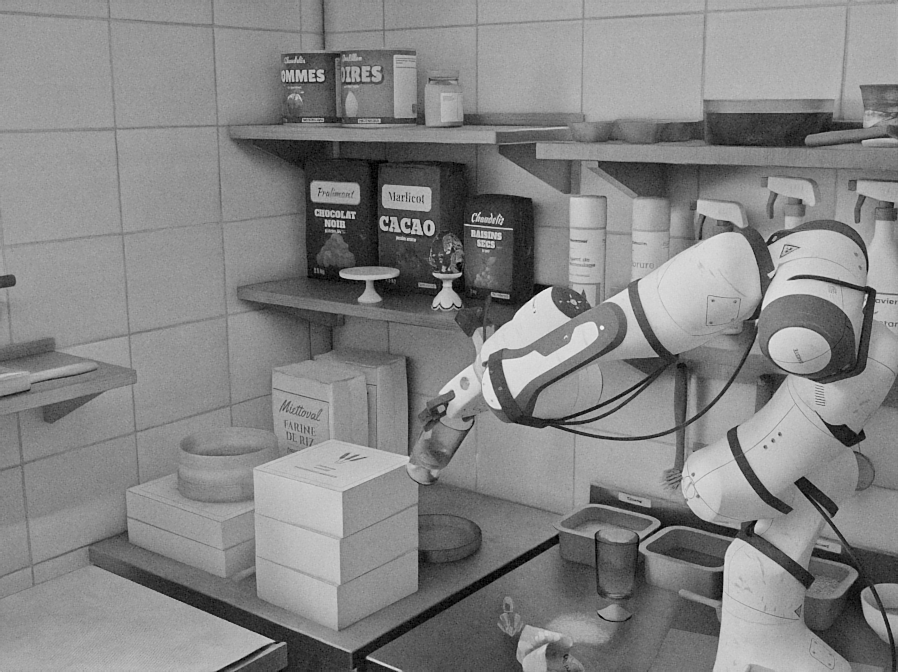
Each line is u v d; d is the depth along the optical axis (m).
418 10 2.315
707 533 2.032
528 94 2.183
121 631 1.803
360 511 1.799
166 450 2.278
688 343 1.352
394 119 2.161
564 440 2.268
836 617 1.828
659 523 2.081
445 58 2.293
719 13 1.918
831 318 1.199
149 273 2.190
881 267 1.683
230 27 2.277
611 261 2.131
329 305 2.198
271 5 2.356
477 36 2.236
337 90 2.276
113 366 1.910
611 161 1.783
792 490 1.459
